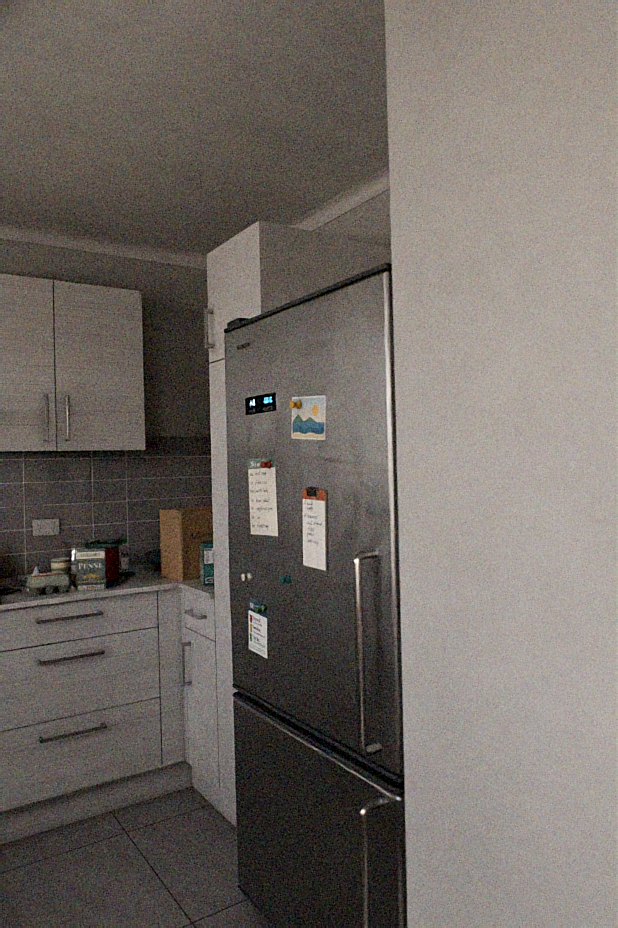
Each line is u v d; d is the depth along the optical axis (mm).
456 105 1170
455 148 1175
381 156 2343
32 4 1521
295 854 1709
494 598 1122
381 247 2409
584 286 969
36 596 2463
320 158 2348
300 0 1536
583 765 984
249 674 1899
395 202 1311
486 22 1109
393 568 1372
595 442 960
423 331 1252
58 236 3023
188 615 2656
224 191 2611
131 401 2902
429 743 1259
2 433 2608
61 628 2453
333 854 1566
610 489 941
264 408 1795
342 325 1498
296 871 1707
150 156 2298
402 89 1286
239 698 1956
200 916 1964
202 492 3423
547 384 1026
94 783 2509
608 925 952
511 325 1081
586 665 978
